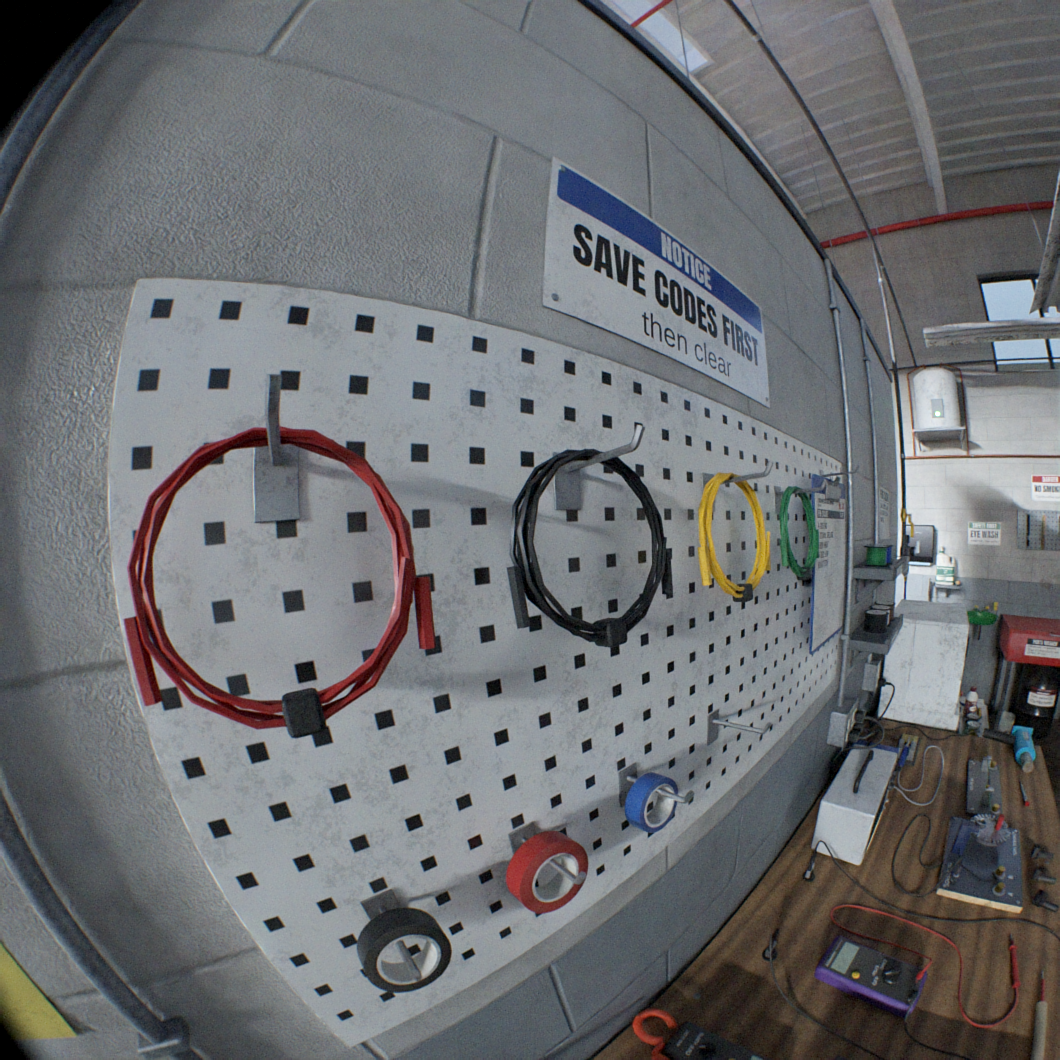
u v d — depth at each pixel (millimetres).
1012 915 457
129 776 91
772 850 787
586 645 313
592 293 309
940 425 2617
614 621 267
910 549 1675
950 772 992
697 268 425
